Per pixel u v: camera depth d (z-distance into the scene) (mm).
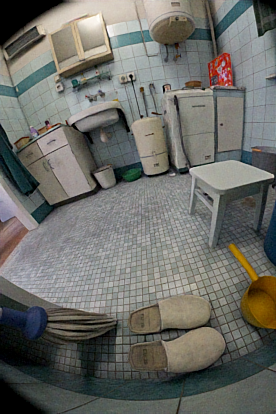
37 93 738
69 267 514
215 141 1084
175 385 132
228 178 366
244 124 995
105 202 1043
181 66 897
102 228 729
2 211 1533
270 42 329
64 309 218
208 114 893
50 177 1023
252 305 273
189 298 301
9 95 560
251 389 63
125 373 192
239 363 152
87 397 80
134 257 509
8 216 1635
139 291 386
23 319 115
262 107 717
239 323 250
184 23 428
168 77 963
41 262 567
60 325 165
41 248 679
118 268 476
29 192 869
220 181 358
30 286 432
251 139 987
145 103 1080
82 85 852
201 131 981
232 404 50
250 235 474
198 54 815
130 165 1519
